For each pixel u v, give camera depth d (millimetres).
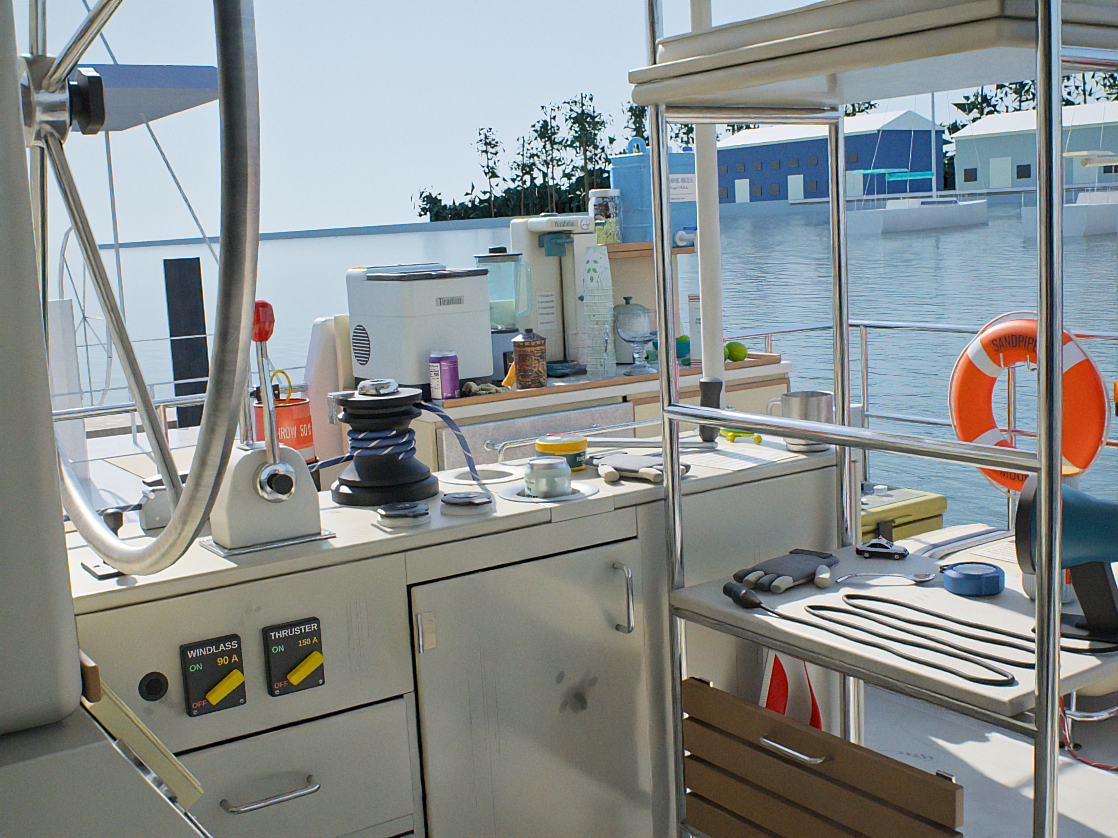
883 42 1386
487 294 3113
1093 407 3530
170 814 880
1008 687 1396
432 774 1679
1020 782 2926
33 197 1178
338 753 1601
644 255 3567
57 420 2982
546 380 3174
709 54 1618
